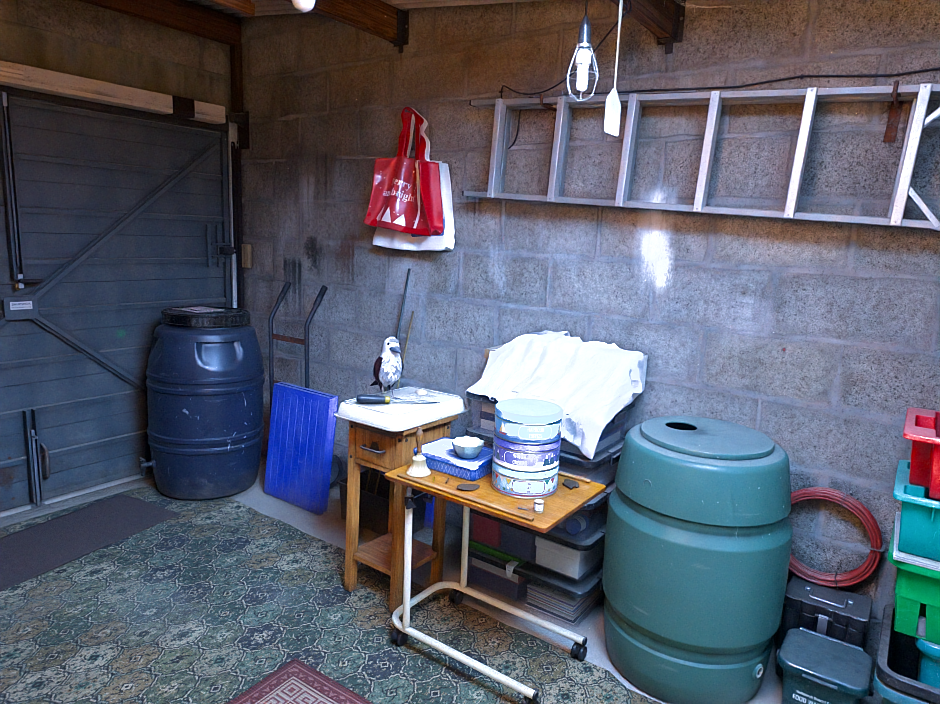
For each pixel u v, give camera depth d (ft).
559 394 7.570
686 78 7.436
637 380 7.653
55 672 6.609
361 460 7.952
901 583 5.596
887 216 6.279
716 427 7.017
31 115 9.752
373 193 9.902
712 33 7.216
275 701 6.307
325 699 6.361
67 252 10.413
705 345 7.677
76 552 8.976
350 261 11.063
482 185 9.280
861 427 6.821
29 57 9.531
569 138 8.390
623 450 6.906
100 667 6.710
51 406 10.479
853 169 6.582
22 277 9.765
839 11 6.489
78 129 10.299
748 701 6.631
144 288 11.513
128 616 7.596
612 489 7.784
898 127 6.315
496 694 6.551
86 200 10.538
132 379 11.429
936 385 6.387
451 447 7.276
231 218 12.603
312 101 11.144
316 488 10.519
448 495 6.382
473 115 9.228
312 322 11.840
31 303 9.966
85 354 10.771
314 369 11.969
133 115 10.845
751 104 7.069
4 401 9.976
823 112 6.678
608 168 8.124
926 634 5.558
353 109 10.591
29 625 7.353
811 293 6.947
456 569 9.011
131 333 11.433
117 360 11.298
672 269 7.802
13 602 7.779
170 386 10.383
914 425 5.617
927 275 6.323
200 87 11.728
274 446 11.161
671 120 7.594
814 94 6.292
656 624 6.359
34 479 10.342
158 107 10.817
